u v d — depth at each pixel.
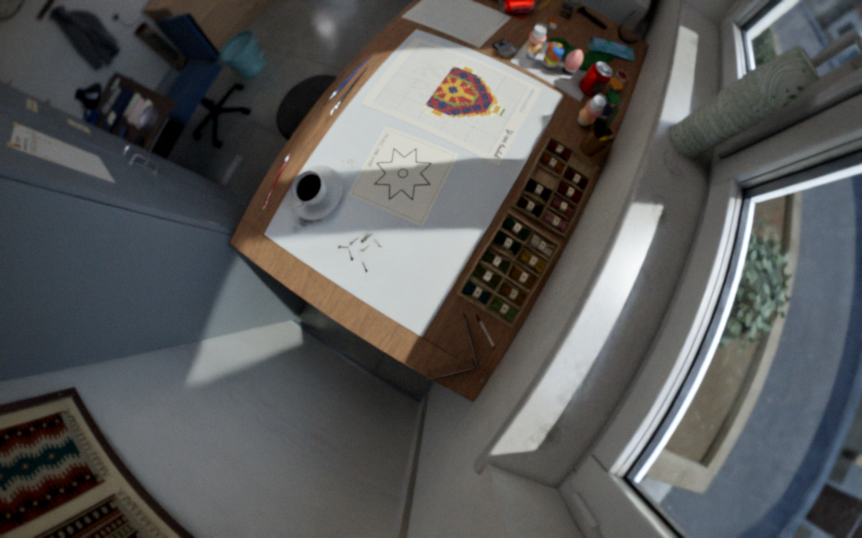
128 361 0.458
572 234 0.699
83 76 0.713
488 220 0.701
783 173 0.234
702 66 0.445
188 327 0.691
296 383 0.986
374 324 0.692
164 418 0.429
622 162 0.581
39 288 0.171
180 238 0.539
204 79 1.134
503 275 0.678
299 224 0.701
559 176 0.687
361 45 1.612
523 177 0.704
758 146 0.273
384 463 0.837
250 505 0.404
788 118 0.202
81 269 0.274
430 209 0.700
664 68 0.516
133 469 0.259
